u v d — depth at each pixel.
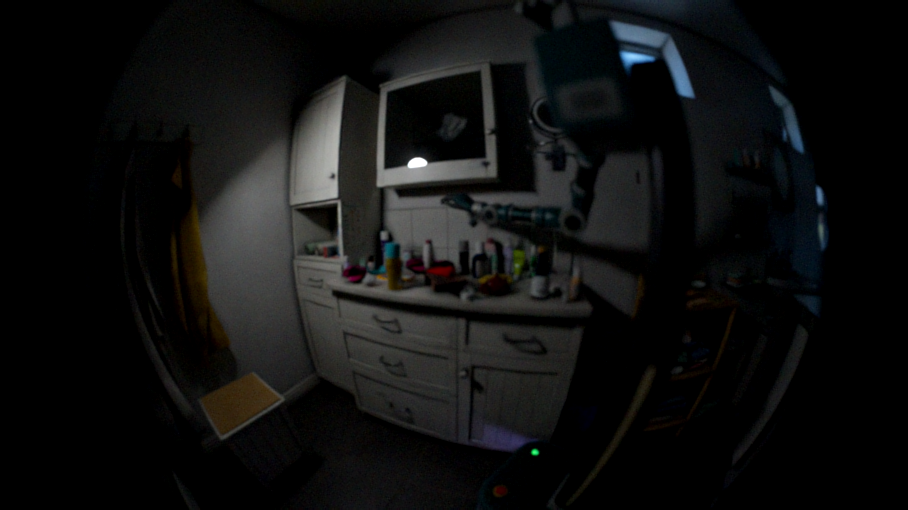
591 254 0.976
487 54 0.998
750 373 0.361
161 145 0.361
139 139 0.232
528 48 0.918
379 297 0.819
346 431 0.926
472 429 0.808
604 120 0.271
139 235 0.288
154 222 0.392
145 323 0.294
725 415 0.391
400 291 0.823
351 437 0.890
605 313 0.974
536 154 1.008
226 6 0.320
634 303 0.913
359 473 0.667
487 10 0.936
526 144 0.935
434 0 0.868
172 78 0.282
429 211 1.216
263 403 0.559
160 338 0.353
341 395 1.223
